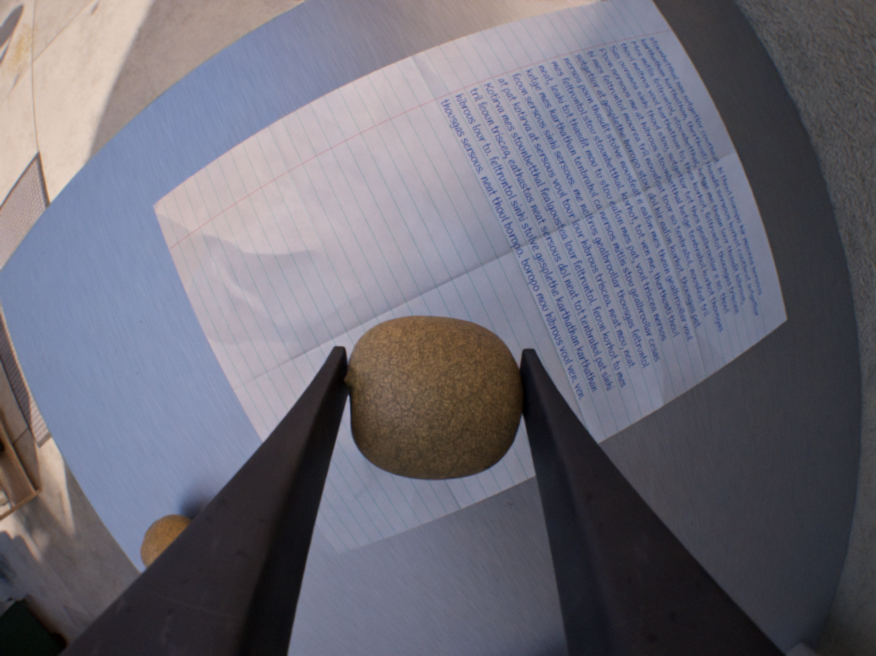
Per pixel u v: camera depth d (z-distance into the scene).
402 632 0.211
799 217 0.179
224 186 0.172
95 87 0.921
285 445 0.079
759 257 0.182
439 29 0.163
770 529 0.211
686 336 0.187
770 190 0.177
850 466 0.209
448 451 0.097
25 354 0.180
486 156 0.173
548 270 0.181
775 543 0.214
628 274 0.182
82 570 1.200
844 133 0.142
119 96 0.936
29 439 1.100
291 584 0.063
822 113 0.152
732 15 0.159
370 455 0.100
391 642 0.212
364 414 0.099
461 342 0.106
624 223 0.179
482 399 0.100
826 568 0.229
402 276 0.180
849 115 0.130
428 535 0.199
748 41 0.162
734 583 0.218
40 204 0.967
